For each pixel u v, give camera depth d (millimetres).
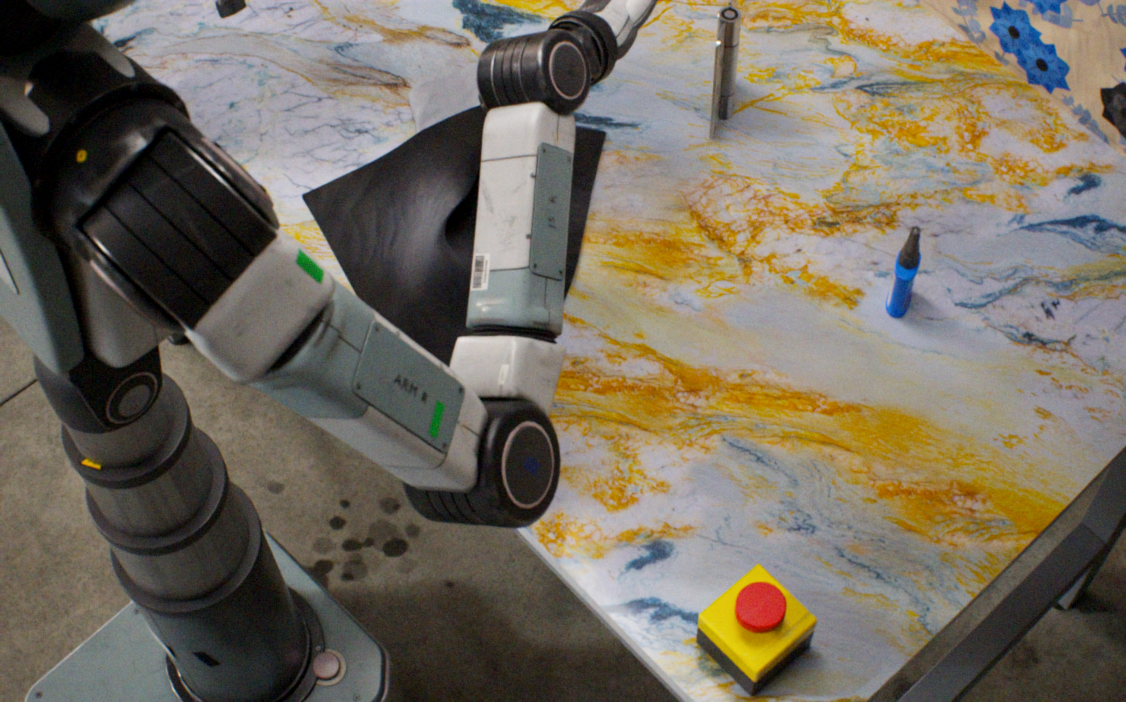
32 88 953
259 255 949
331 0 1677
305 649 1798
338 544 2146
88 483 1368
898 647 1254
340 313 1021
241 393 2284
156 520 1407
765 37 1631
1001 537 1306
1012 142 1547
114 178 931
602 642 2059
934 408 1378
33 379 2306
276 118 1583
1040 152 1540
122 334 1113
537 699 2017
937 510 1322
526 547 2138
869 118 1566
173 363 2315
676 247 1481
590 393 1395
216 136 1573
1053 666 2018
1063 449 1351
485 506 1159
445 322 1435
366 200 1518
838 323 1430
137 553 1435
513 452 1165
